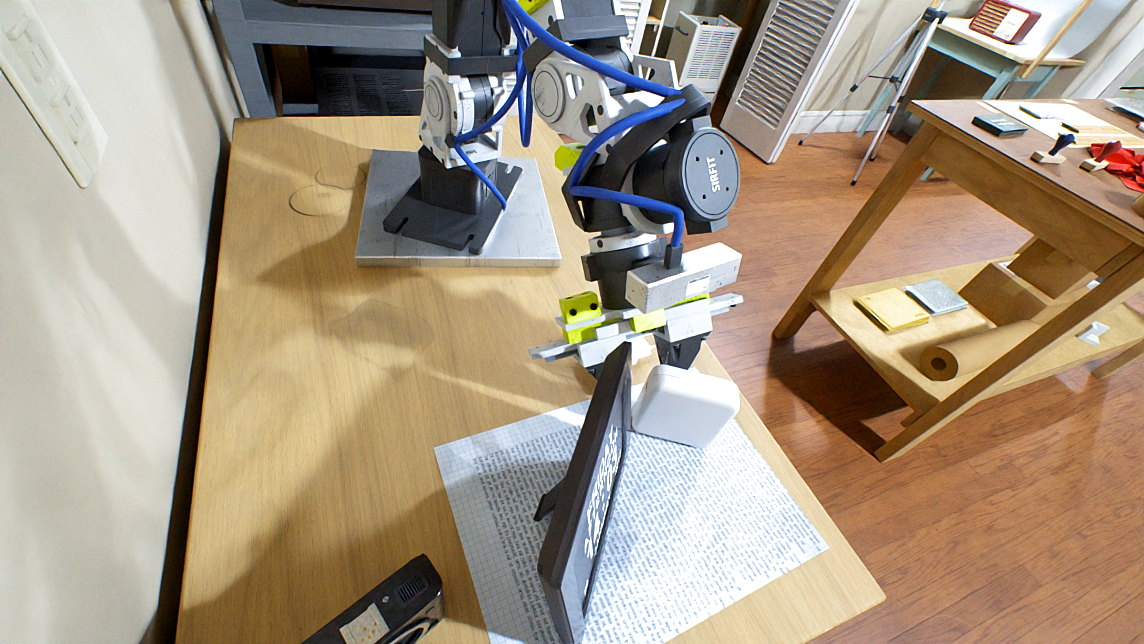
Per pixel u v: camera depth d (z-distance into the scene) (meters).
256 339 0.477
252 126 0.732
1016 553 1.363
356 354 0.483
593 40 0.399
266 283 0.527
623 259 0.391
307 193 0.644
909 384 1.411
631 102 0.341
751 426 0.500
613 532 0.403
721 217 0.331
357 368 0.472
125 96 0.429
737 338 1.775
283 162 0.683
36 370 0.261
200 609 0.325
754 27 3.160
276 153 0.695
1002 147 1.082
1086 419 1.777
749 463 0.469
